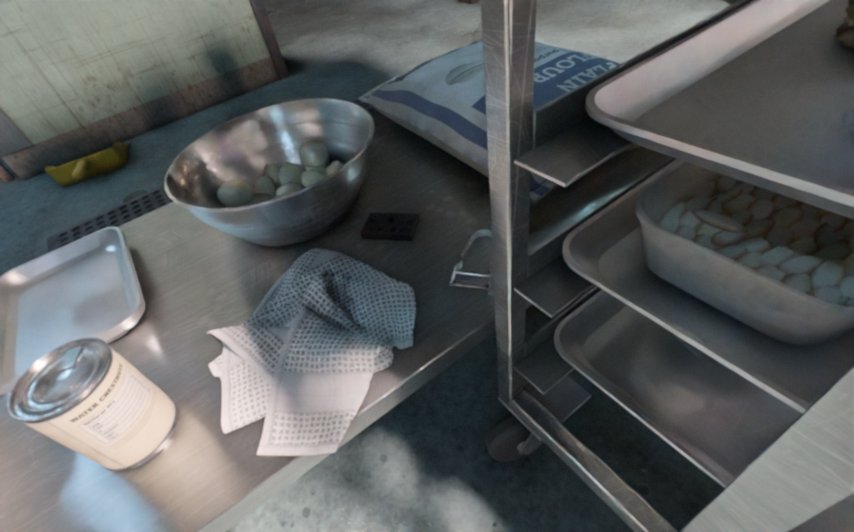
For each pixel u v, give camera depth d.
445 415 0.654
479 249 0.579
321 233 0.647
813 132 0.236
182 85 1.692
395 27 2.177
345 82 1.737
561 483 0.561
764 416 0.364
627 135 0.247
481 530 0.538
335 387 0.446
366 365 0.438
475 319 0.495
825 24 0.329
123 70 1.562
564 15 1.880
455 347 0.478
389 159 0.791
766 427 0.358
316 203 0.561
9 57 1.378
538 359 0.439
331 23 2.445
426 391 0.688
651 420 0.356
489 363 0.705
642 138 0.239
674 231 0.327
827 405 0.178
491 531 0.535
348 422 0.422
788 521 0.230
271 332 0.490
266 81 1.865
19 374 0.541
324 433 0.419
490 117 0.260
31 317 0.618
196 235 0.717
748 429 0.359
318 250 0.605
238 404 0.450
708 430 0.363
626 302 0.301
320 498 0.597
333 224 0.649
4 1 1.311
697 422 0.369
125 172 1.470
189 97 1.727
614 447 0.581
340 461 0.630
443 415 0.654
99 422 0.382
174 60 1.635
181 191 0.631
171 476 0.420
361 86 1.677
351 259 0.575
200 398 0.481
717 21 0.314
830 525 0.305
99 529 0.395
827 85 0.268
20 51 1.386
